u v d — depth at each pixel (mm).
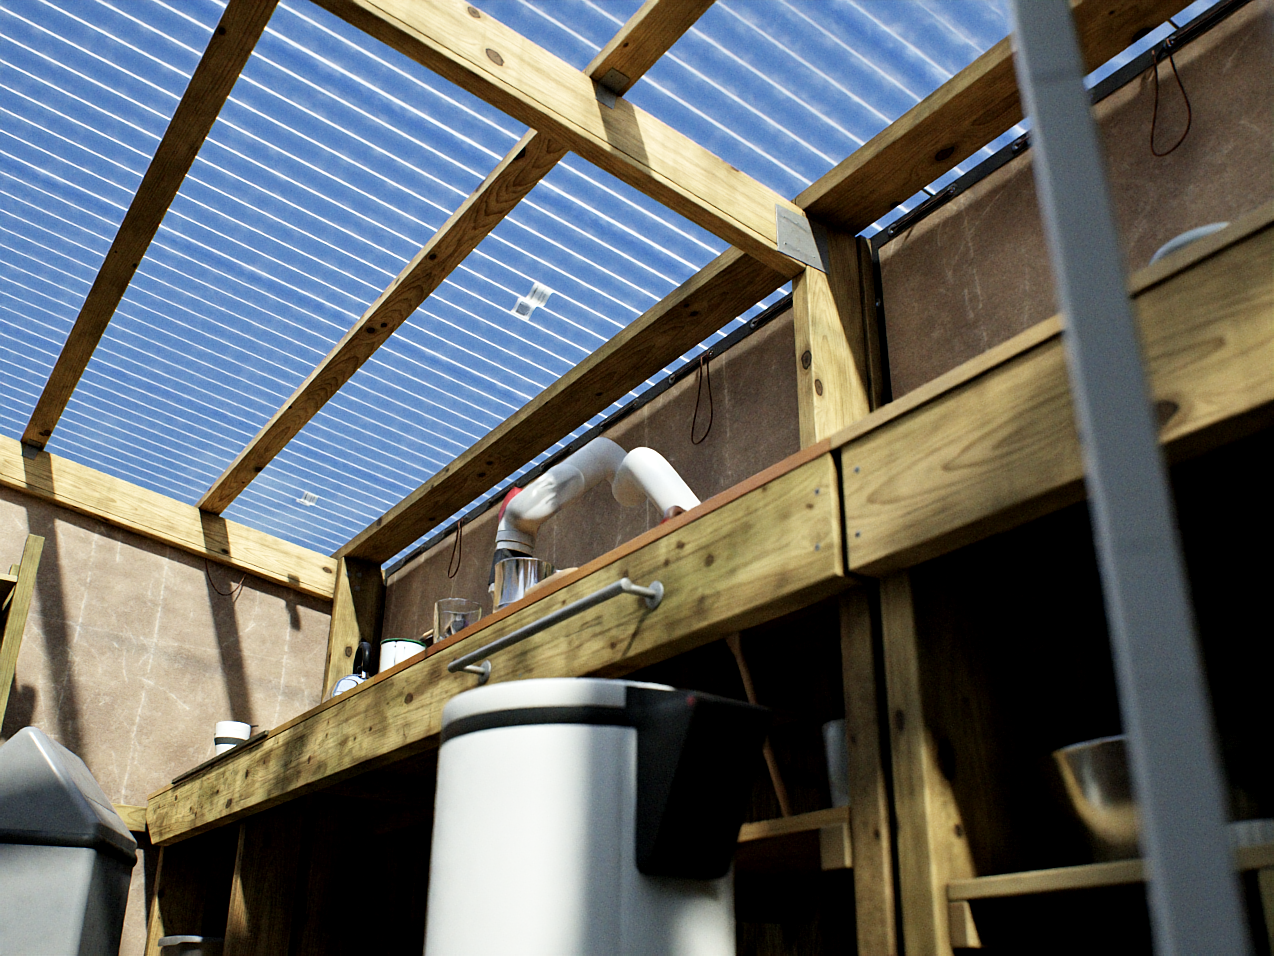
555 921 1026
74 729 3570
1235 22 1828
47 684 3571
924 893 1104
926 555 1194
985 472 1115
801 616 1834
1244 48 1802
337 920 2889
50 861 2389
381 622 4211
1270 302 910
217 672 3884
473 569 3676
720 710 1064
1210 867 378
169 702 3763
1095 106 2032
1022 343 1111
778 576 1327
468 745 1136
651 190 2172
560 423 3233
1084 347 466
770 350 2661
